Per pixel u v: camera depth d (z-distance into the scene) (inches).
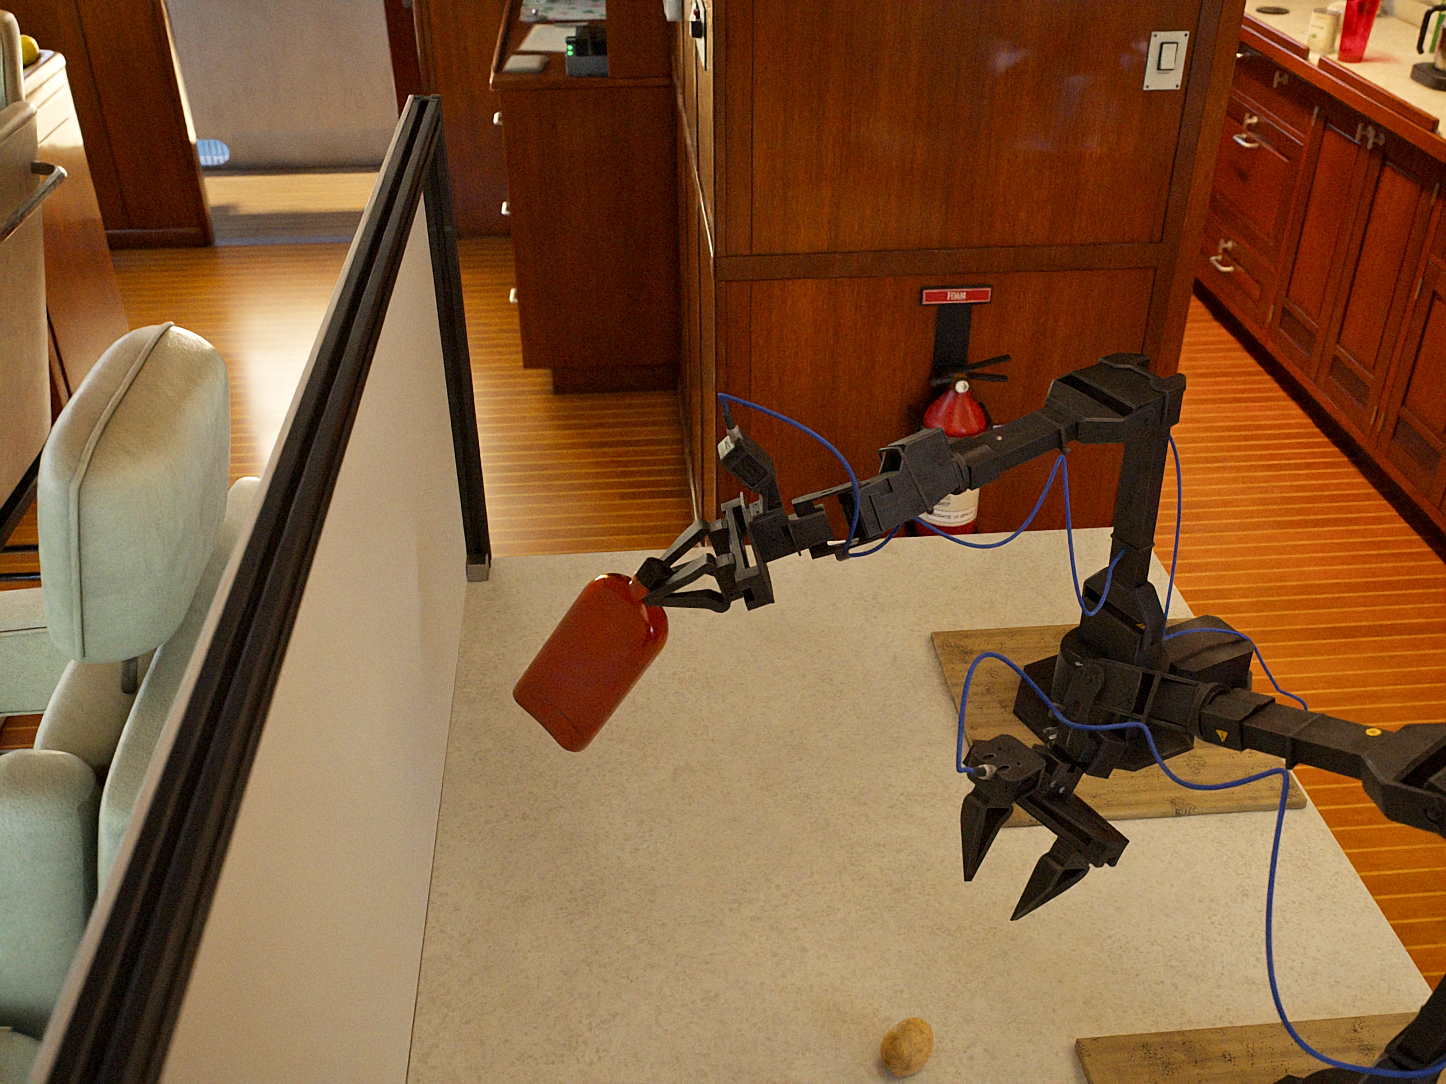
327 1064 37.01
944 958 53.28
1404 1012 51.19
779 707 65.91
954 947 53.73
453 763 62.56
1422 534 135.38
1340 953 53.51
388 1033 45.87
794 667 68.50
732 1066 49.21
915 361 99.07
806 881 56.60
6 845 38.21
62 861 38.72
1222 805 59.69
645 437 151.84
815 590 74.10
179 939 22.14
